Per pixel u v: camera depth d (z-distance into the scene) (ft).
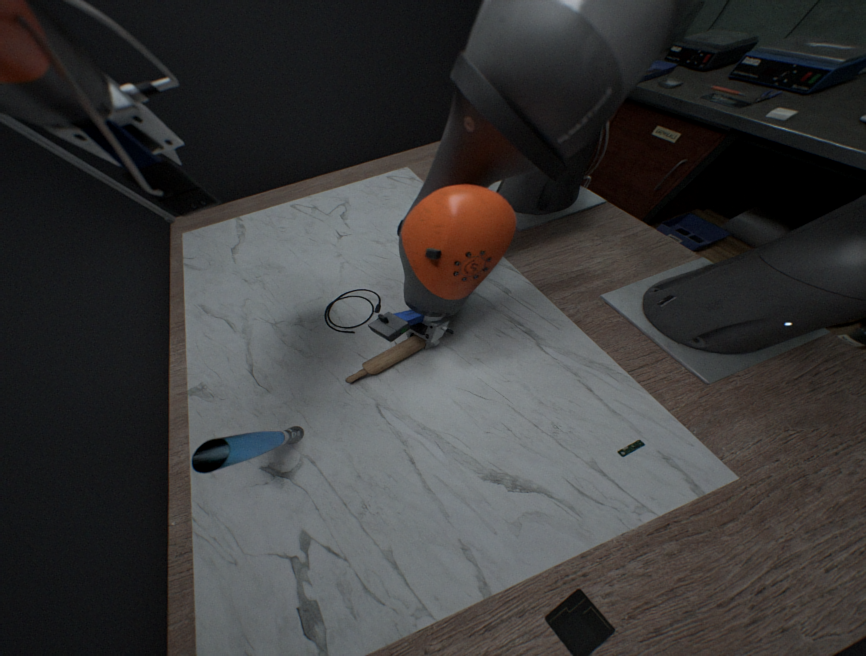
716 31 2.729
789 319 0.960
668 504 1.021
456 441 1.215
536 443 1.177
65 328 1.242
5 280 1.149
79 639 0.812
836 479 1.011
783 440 1.093
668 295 1.309
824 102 2.201
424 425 1.266
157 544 1.092
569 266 1.686
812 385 1.188
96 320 1.383
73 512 0.945
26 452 0.929
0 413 0.928
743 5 2.746
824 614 0.843
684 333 1.267
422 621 0.924
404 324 0.949
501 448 1.181
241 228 2.265
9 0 0.351
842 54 2.121
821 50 2.194
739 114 2.237
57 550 0.869
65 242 1.474
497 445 1.189
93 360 1.267
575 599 0.914
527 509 1.058
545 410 1.246
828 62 2.131
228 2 1.471
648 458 1.105
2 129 1.529
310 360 1.517
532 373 1.345
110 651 0.848
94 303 1.423
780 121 2.123
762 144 2.254
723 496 1.019
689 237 3.703
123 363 1.378
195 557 1.087
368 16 1.714
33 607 0.776
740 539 0.952
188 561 1.084
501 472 1.133
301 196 2.438
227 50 1.632
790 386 1.195
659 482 1.060
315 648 0.916
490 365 1.390
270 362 1.537
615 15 0.383
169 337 1.716
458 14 1.864
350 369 1.461
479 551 1.006
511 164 0.681
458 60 0.507
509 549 1.000
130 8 1.378
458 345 1.471
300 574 1.024
